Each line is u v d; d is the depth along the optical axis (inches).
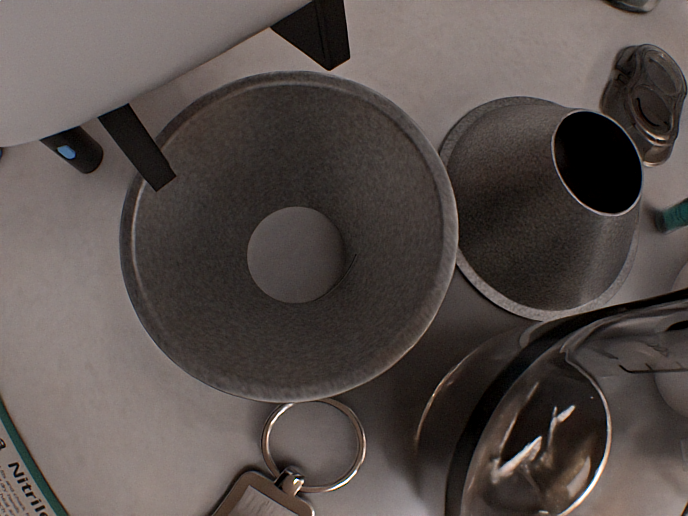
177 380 5.55
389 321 4.38
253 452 5.38
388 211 5.05
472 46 6.57
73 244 5.90
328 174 5.46
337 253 5.90
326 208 5.85
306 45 2.84
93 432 5.38
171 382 5.55
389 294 4.69
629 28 6.81
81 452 5.31
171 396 5.51
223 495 5.26
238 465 5.34
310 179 5.60
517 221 5.03
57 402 5.44
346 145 5.07
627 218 4.48
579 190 6.10
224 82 6.40
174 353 4.07
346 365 4.14
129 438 5.38
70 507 5.12
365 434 5.44
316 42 2.70
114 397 5.49
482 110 6.25
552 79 6.48
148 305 4.16
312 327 5.04
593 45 6.67
